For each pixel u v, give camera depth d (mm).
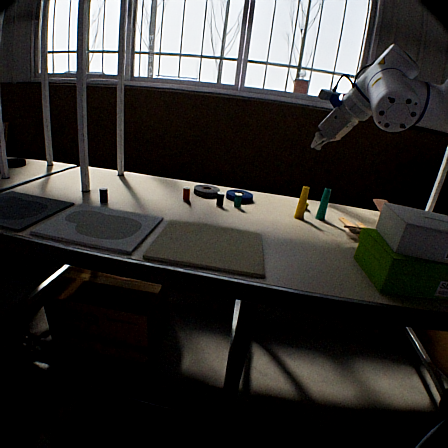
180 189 1198
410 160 1645
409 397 1101
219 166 1862
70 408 927
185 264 628
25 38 1824
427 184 1681
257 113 1693
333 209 1189
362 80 642
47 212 786
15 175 1128
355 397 1108
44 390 971
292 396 1101
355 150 1683
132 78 1878
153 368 1161
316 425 981
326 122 764
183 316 1492
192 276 604
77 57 828
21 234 662
